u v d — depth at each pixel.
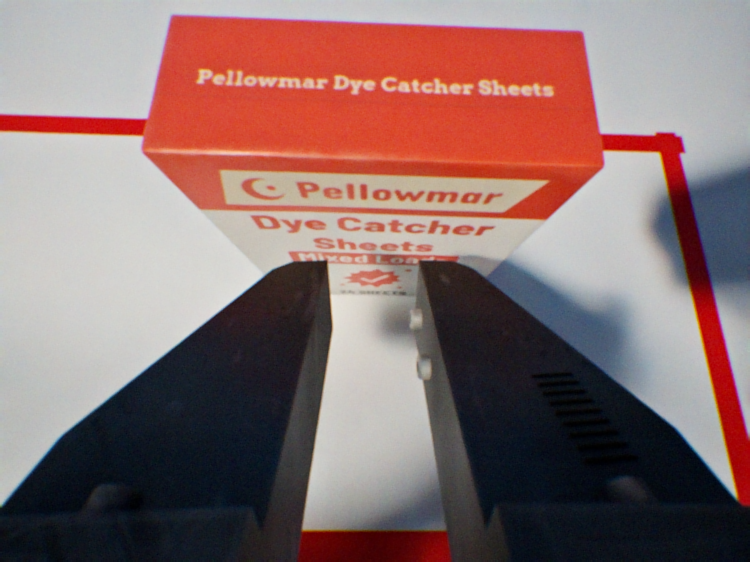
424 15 0.301
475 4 0.306
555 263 0.246
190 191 0.109
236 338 0.071
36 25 0.288
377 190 0.106
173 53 0.098
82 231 0.243
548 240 0.250
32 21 0.289
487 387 0.060
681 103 0.284
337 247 0.153
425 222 0.127
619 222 0.255
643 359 0.230
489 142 0.093
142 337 0.226
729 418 0.221
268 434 0.052
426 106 0.096
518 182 0.100
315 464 0.209
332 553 0.197
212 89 0.096
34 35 0.285
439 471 0.070
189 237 0.244
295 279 0.091
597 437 0.052
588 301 0.239
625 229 0.254
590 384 0.061
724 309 0.240
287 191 0.108
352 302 0.235
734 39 0.303
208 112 0.094
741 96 0.287
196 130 0.092
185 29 0.100
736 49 0.300
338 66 0.099
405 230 0.134
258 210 0.120
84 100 0.271
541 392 0.060
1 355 0.221
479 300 0.084
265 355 0.067
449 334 0.072
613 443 0.051
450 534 0.060
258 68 0.098
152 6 0.296
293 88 0.097
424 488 0.207
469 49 0.102
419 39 0.102
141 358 0.222
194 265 0.239
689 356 0.231
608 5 0.309
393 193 0.108
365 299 0.236
